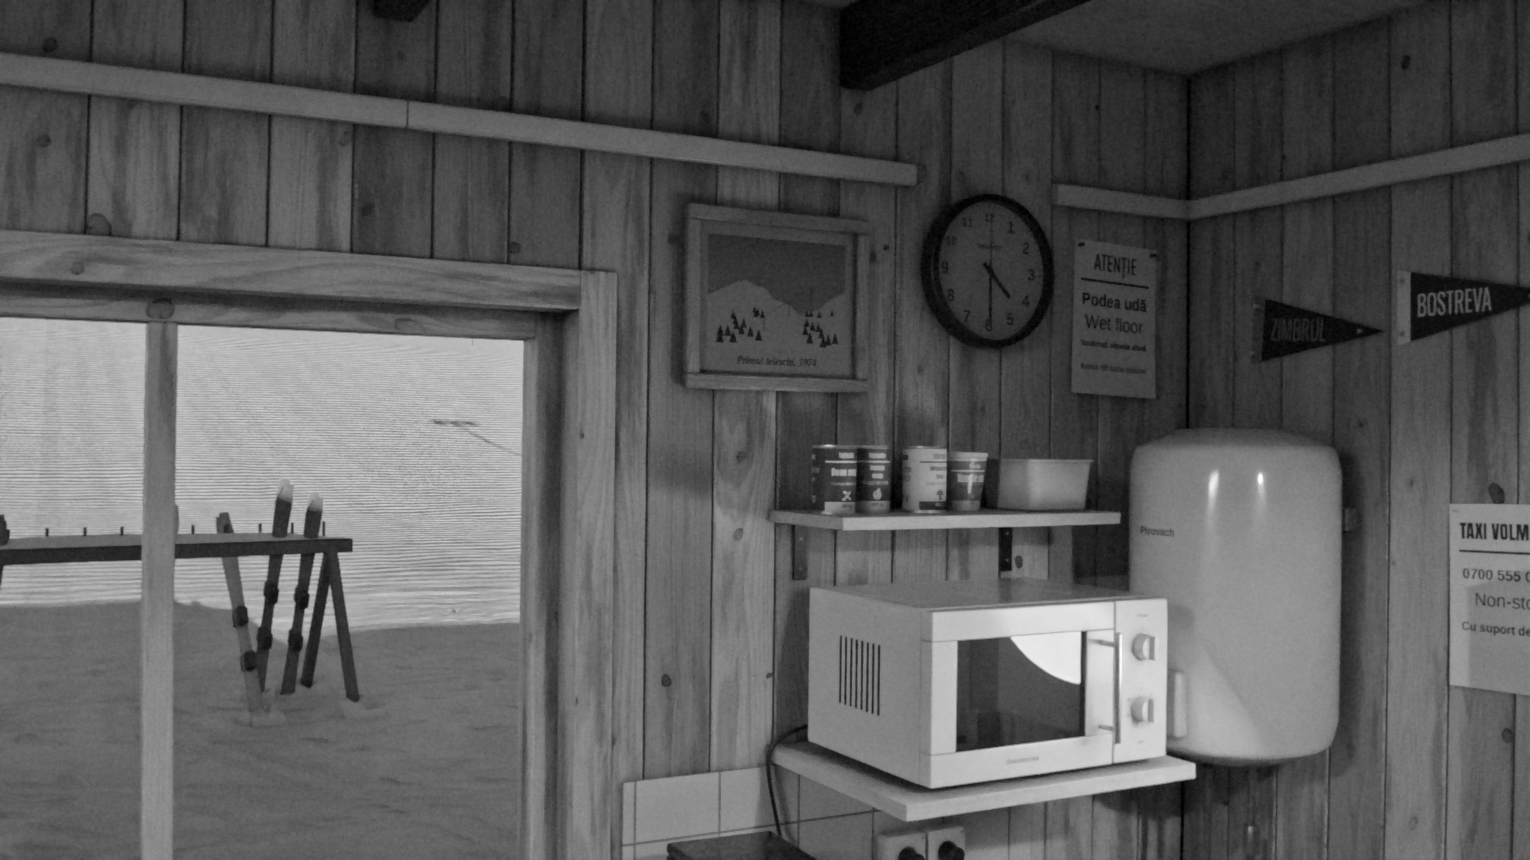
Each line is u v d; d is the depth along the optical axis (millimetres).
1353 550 2383
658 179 2197
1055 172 2583
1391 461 2317
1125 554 2660
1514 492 2117
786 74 2309
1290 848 2490
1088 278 2617
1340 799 2395
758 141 2284
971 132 2490
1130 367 2660
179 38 1859
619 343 2165
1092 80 2628
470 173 2051
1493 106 2156
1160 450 2309
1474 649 2167
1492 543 2146
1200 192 2717
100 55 1812
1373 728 2338
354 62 1973
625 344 2169
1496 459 2145
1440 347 2237
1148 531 2316
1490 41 2161
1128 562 2416
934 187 2451
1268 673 2201
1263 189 2548
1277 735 2202
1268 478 2205
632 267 2176
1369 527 2355
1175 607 2265
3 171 1756
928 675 1955
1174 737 2268
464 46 2047
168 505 1919
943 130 2461
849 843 2348
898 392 2412
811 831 2313
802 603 2319
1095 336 2622
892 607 2041
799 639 2316
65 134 1791
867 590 2216
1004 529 2513
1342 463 2407
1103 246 2636
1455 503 2208
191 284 1859
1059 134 2588
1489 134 2162
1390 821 2302
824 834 2325
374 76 1984
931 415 2445
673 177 2210
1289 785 2496
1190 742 2248
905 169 2396
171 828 1918
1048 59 2577
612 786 2155
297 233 1932
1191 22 2402
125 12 1826
